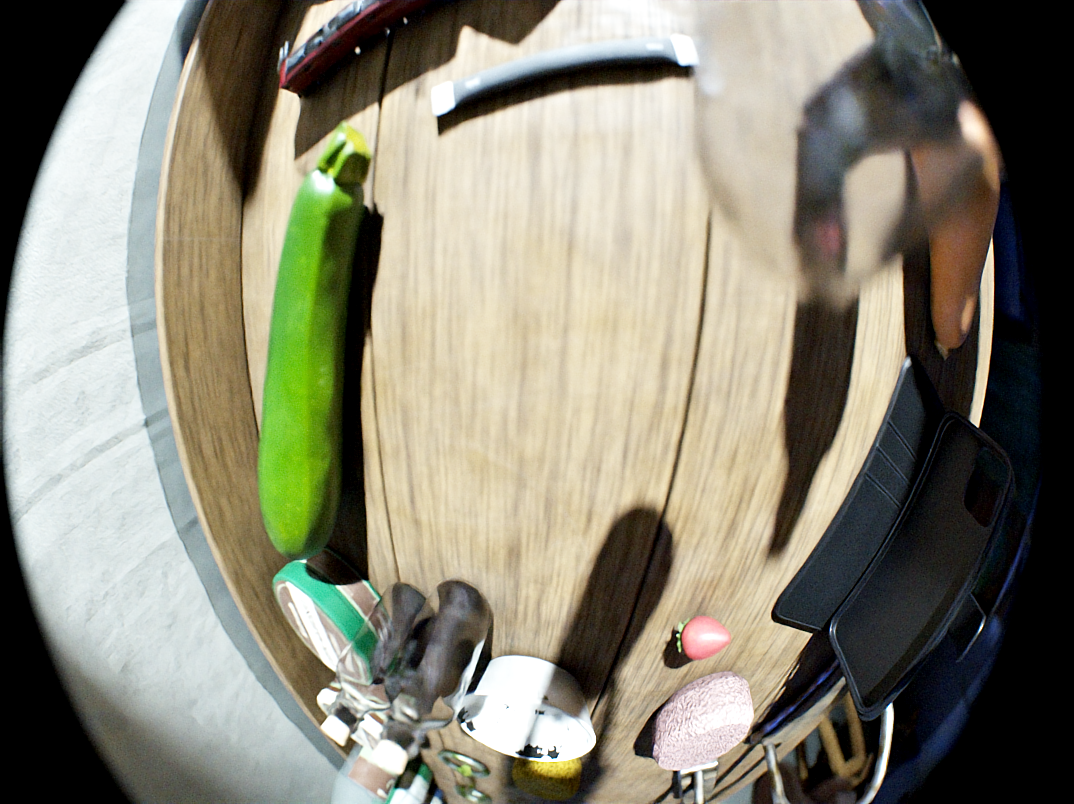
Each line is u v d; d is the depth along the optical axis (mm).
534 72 94
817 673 137
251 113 124
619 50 83
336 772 265
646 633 157
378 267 137
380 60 107
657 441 128
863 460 101
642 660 164
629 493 136
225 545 158
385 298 140
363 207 121
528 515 152
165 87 55
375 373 152
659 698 172
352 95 115
